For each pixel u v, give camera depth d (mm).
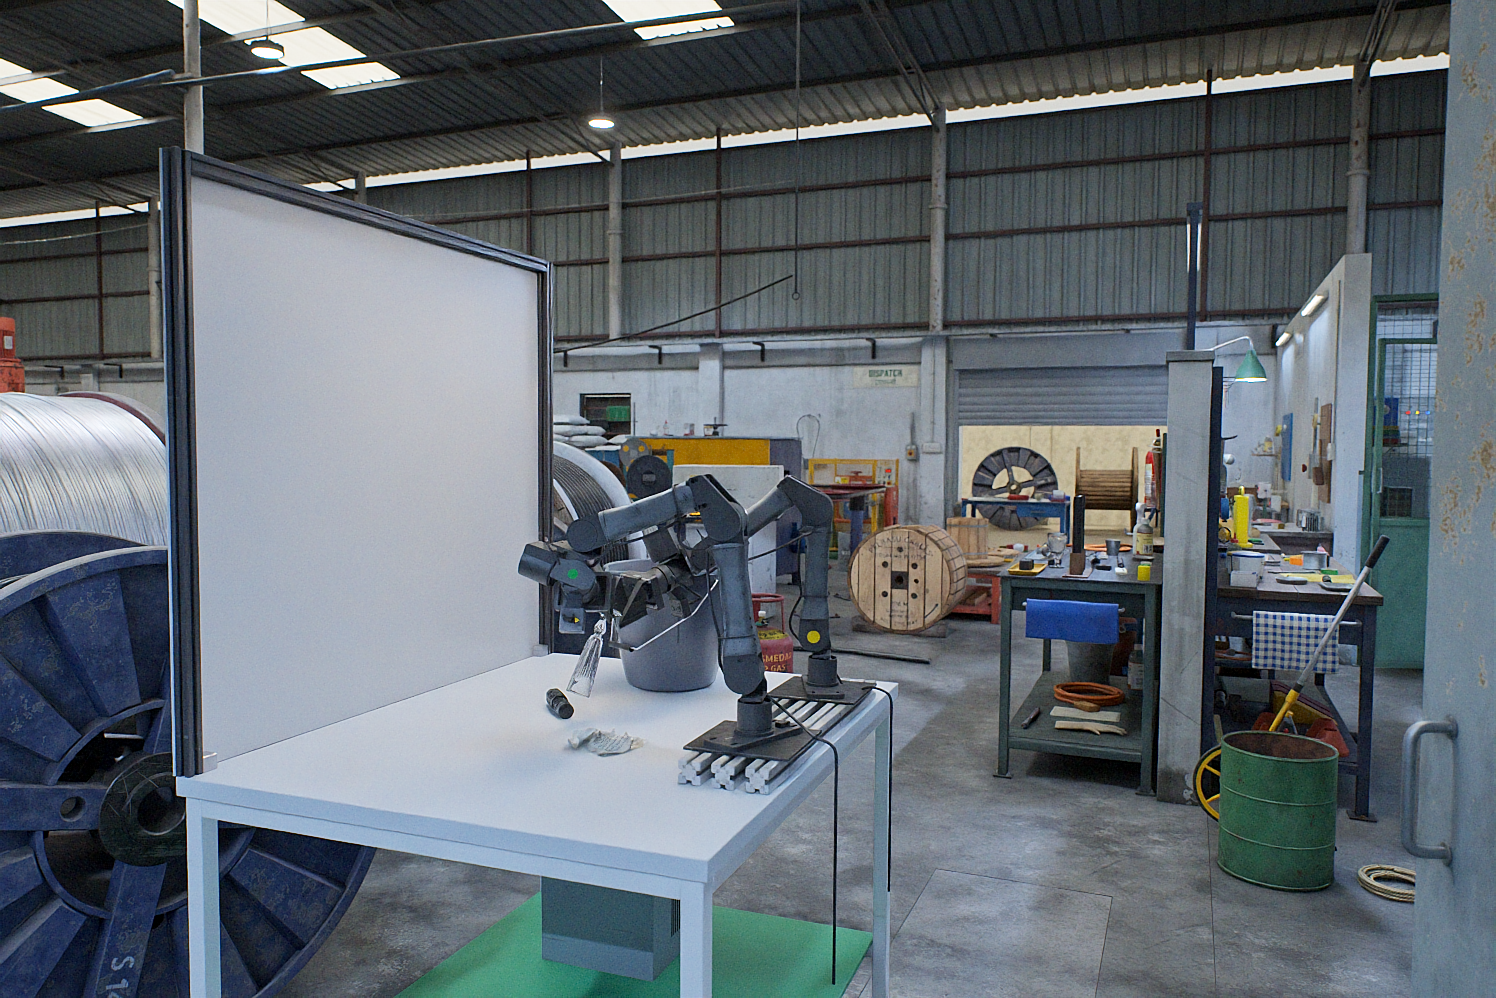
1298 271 11905
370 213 2125
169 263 1710
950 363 13175
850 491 9380
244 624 1884
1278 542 7013
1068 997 2677
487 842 1543
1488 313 1186
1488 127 1191
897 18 11245
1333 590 4032
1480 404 1200
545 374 2748
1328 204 11738
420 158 16188
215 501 1819
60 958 2245
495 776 1769
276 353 1937
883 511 12981
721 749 1766
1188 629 4089
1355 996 2691
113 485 4169
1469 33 1233
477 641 2540
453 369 2426
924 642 7494
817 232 14033
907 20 11227
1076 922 3099
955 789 4292
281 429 1952
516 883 3348
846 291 13919
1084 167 12694
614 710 2211
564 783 1735
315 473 2034
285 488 1965
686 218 14748
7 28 12290
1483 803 1183
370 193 16794
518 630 2704
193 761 1754
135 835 2291
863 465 13663
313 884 2627
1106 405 12430
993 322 13138
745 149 14341
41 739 2160
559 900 2360
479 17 11550
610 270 14949
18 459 3908
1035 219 12964
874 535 7879
